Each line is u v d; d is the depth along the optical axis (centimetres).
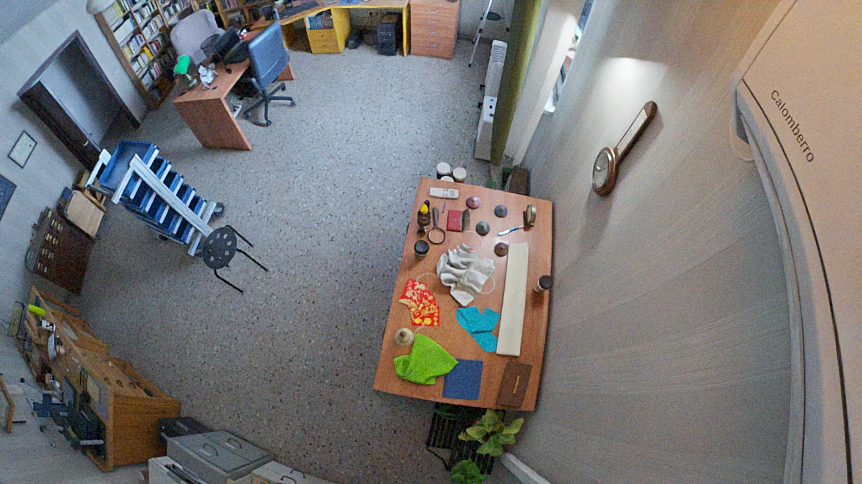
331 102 300.2
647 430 46.2
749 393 21.4
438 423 176.0
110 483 62.2
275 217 245.8
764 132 16.2
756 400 19.2
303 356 201.6
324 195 254.2
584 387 84.8
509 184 225.6
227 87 212.9
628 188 83.8
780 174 14.3
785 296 19.6
